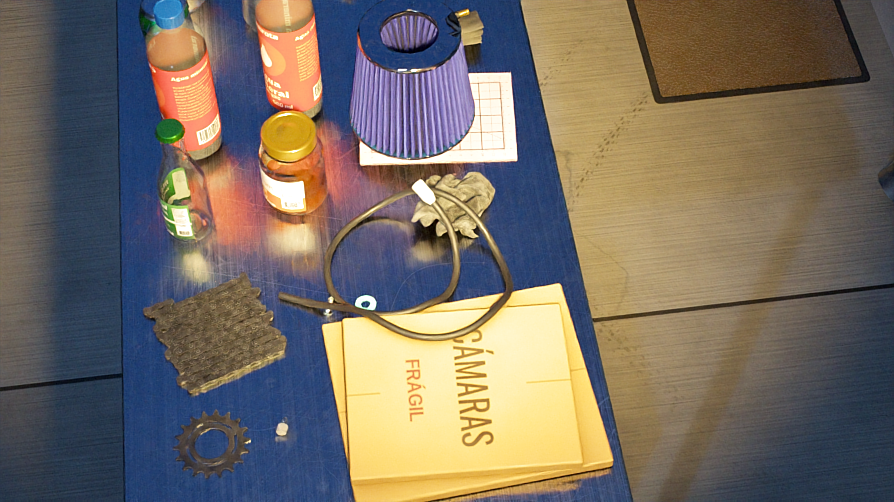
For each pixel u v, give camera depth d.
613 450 1.582
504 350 1.620
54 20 3.109
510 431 1.564
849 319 2.679
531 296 1.676
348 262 1.721
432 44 1.736
